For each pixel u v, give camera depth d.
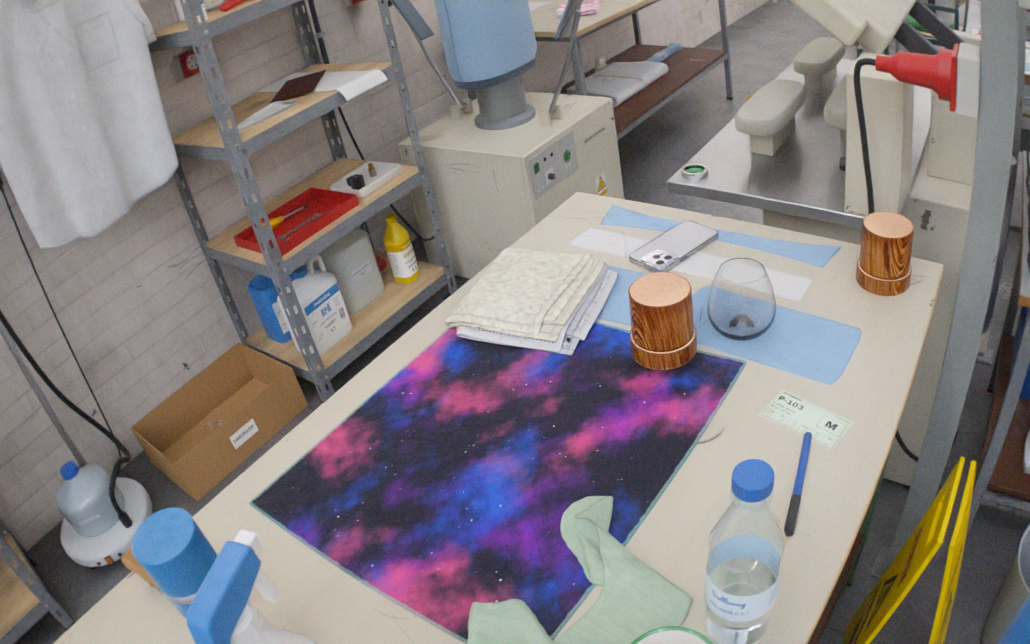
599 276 1.101
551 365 0.985
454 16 2.217
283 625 0.702
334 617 0.704
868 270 0.975
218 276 2.376
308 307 2.256
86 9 1.506
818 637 1.177
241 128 1.928
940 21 1.332
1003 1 0.726
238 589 0.468
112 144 1.701
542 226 1.310
